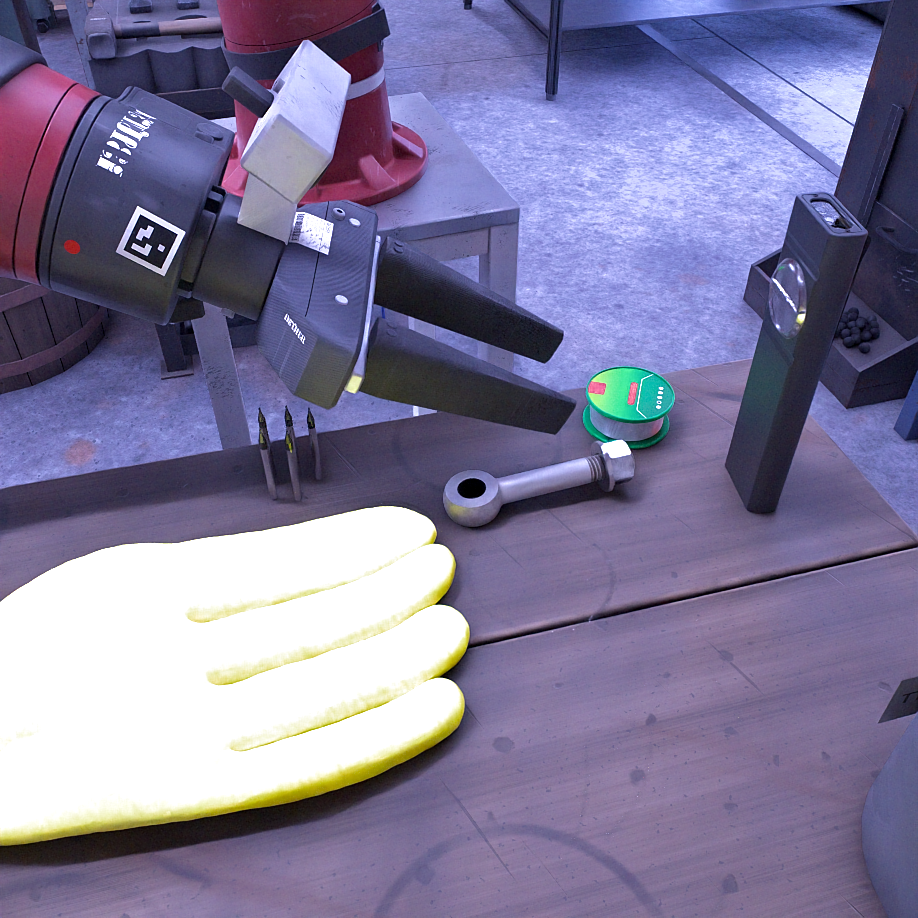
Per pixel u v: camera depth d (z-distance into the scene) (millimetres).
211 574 348
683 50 3504
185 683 314
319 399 366
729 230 2420
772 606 368
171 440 1794
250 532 373
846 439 1780
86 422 1839
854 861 290
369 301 404
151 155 348
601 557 388
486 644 356
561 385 1918
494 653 351
